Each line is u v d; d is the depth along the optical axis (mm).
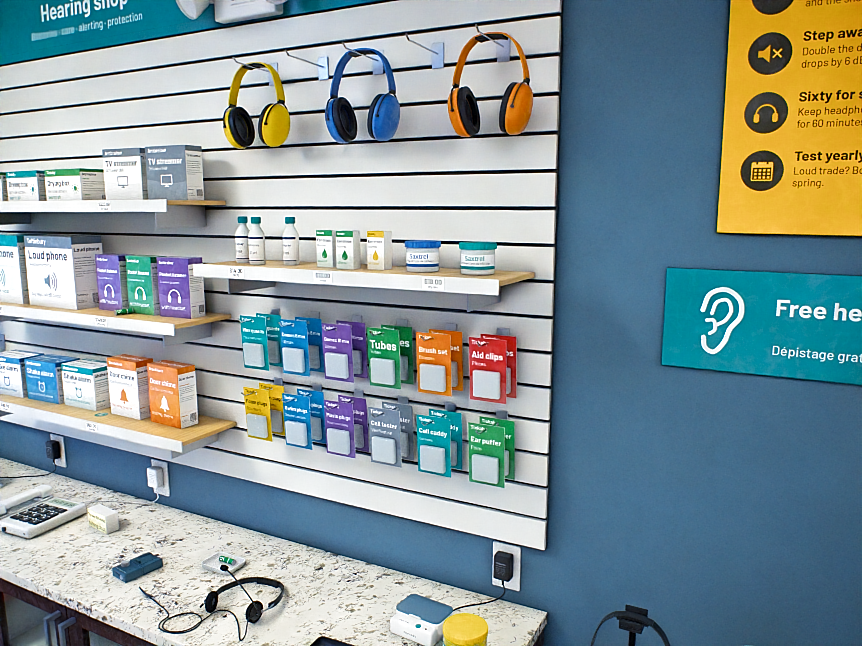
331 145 1693
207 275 1671
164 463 2185
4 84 2248
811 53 1213
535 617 1610
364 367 1716
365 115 1636
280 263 1721
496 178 1509
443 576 1762
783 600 1386
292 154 1751
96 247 2045
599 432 1513
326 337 1676
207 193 1903
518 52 1364
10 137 2293
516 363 1523
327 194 1720
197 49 1844
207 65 1836
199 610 1634
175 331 1858
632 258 1424
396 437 1628
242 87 1808
